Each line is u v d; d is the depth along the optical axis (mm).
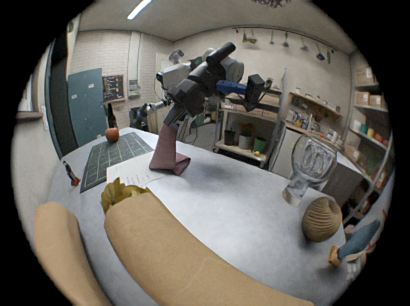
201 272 53
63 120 524
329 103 794
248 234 144
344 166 331
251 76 160
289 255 95
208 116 4554
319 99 892
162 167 266
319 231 81
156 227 78
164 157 265
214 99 4876
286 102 1427
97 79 776
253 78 159
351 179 305
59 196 117
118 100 1559
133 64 1411
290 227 140
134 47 1156
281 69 1156
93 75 681
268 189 234
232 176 276
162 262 53
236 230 153
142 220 79
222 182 255
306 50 548
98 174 235
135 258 50
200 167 304
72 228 59
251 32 964
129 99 1815
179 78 583
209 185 245
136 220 76
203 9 579
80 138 902
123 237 59
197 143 2602
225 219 172
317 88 893
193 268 55
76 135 826
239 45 1279
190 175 273
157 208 100
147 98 2195
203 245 82
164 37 1482
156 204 105
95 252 75
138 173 261
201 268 56
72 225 63
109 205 89
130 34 863
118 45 869
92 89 790
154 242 65
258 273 85
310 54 594
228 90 236
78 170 236
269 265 92
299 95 1097
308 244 97
